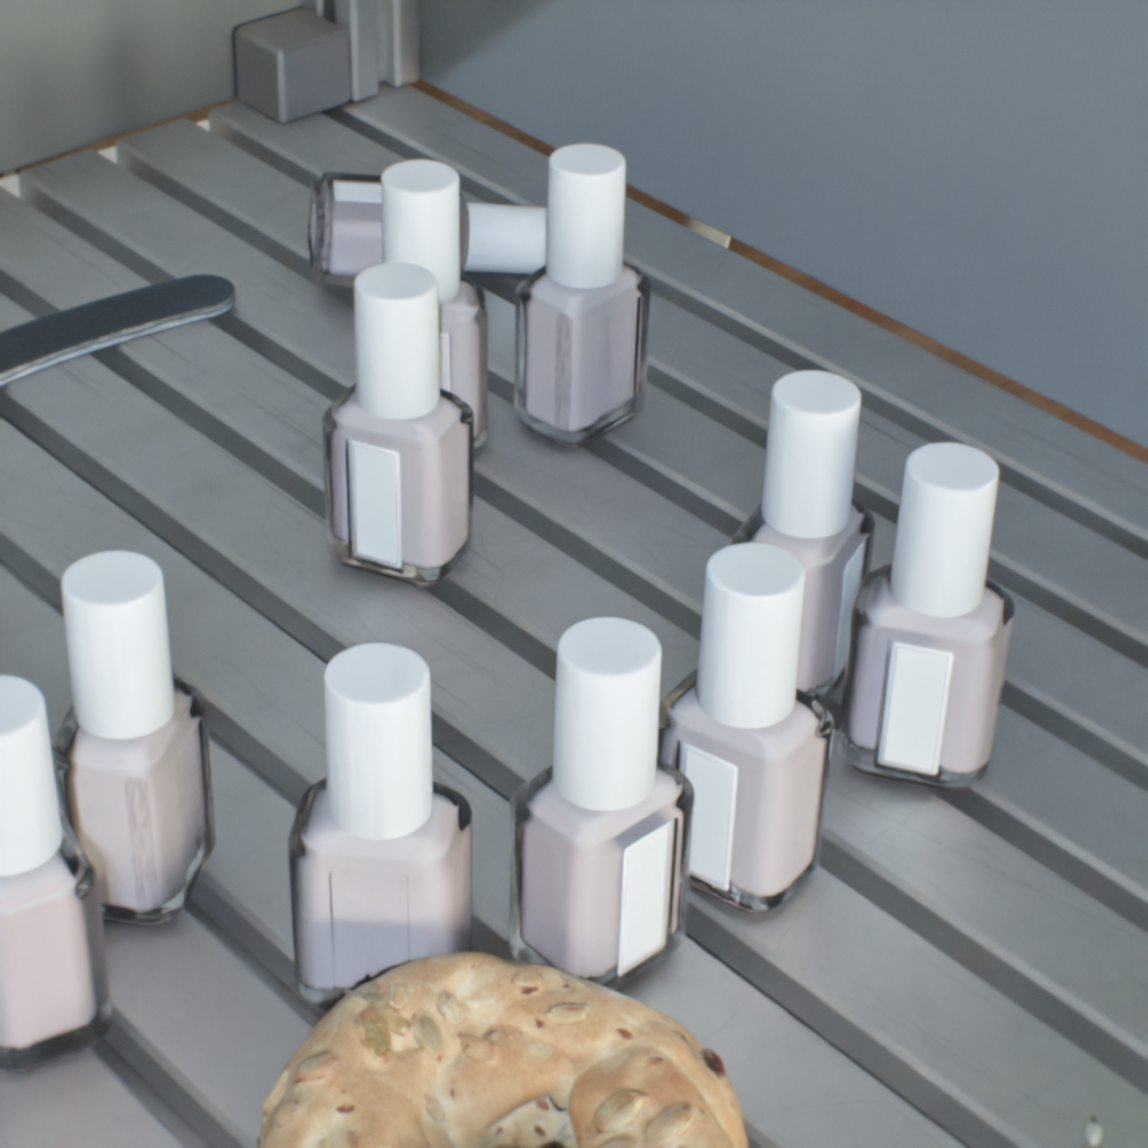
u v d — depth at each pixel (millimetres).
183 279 753
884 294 749
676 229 797
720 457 686
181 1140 482
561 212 656
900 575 548
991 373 2261
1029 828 565
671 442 692
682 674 606
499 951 534
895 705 560
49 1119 484
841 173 744
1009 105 685
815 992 519
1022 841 569
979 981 522
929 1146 484
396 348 598
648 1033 473
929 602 546
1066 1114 492
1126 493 676
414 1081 460
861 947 529
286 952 526
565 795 494
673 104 789
